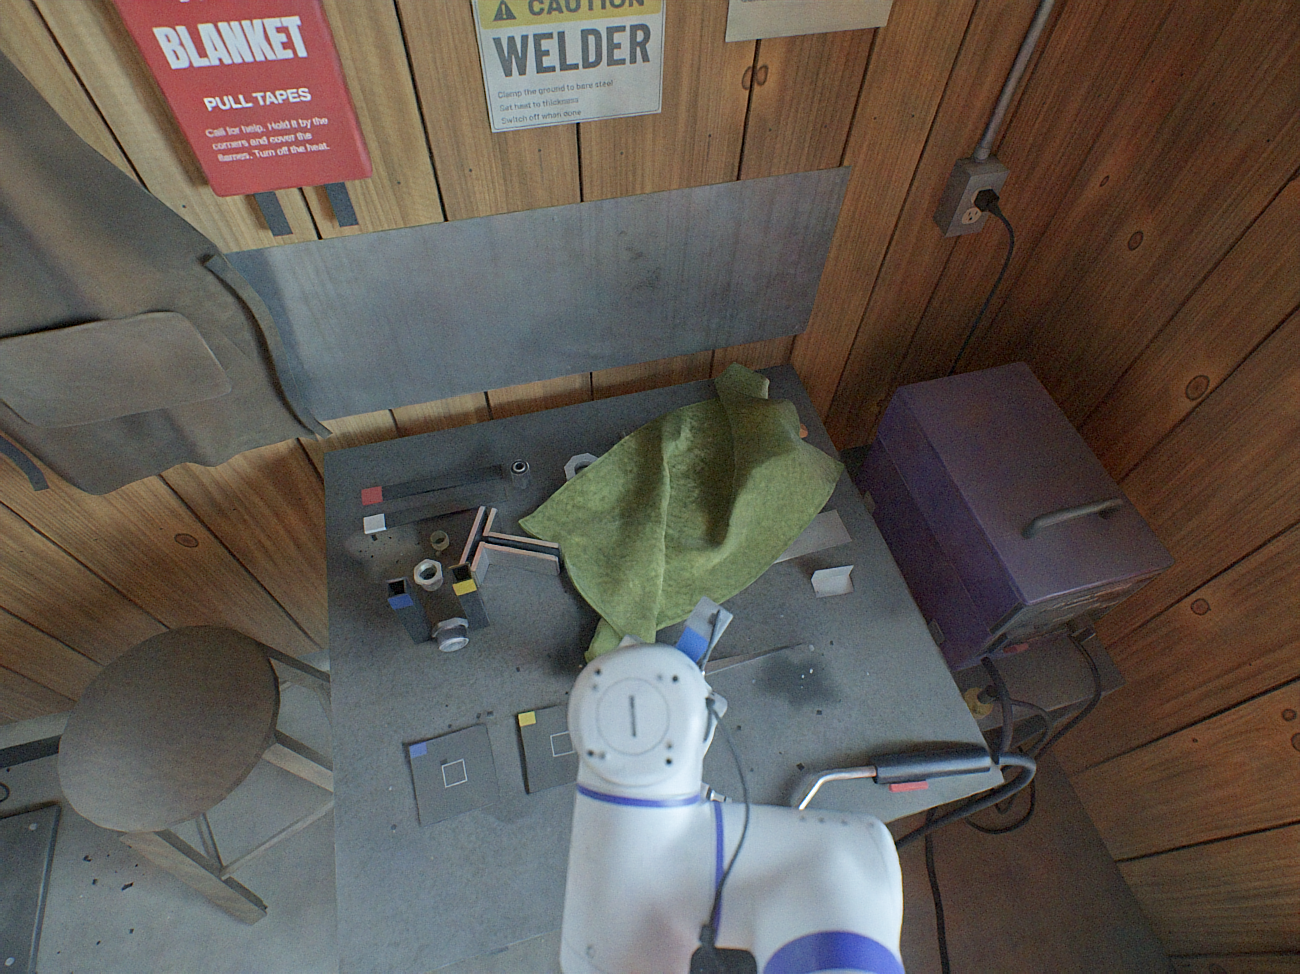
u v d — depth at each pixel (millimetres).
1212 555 1266
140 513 1281
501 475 1176
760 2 860
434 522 1129
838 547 1128
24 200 754
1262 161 1059
